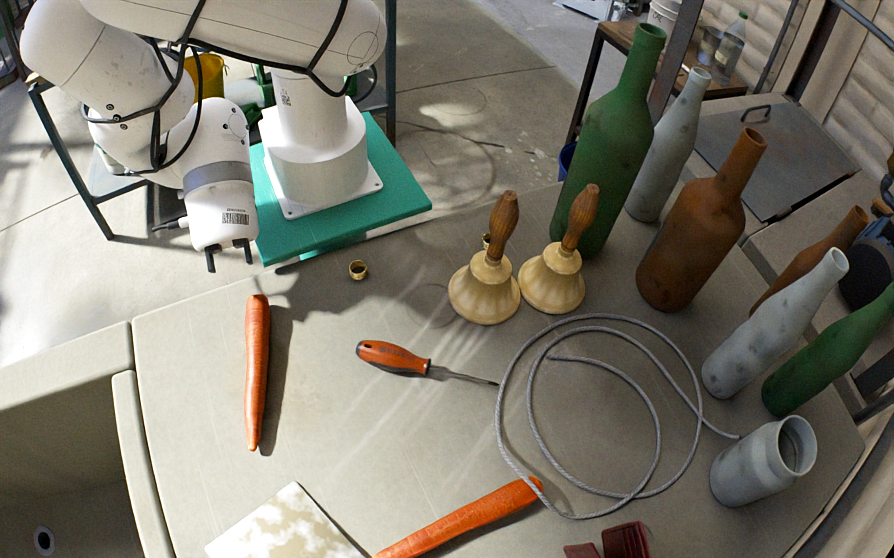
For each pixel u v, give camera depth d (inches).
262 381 17.76
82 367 17.96
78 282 58.05
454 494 16.22
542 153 76.85
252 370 17.81
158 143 15.57
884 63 31.00
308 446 17.04
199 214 17.49
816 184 33.39
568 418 18.07
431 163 73.94
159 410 17.28
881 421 17.68
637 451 17.18
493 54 96.42
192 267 60.65
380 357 18.40
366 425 17.69
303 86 18.18
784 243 28.77
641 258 23.05
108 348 18.69
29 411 17.05
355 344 19.72
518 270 22.28
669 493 16.02
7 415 16.39
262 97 68.27
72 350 18.39
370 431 17.55
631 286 21.99
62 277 58.36
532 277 21.07
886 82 31.84
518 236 23.49
